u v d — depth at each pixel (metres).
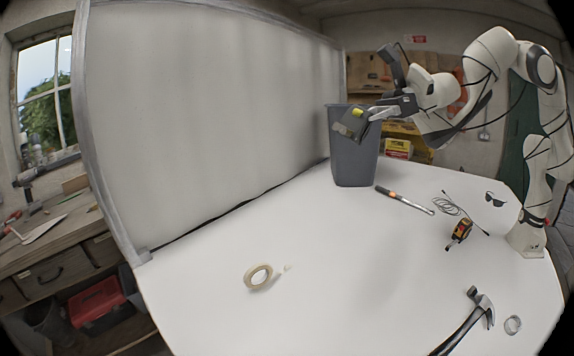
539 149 0.188
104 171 0.385
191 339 0.263
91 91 0.309
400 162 1.138
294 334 0.286
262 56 0.730
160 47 0.428
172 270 0.448
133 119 0.427
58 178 0.586
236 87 0.673
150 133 0.479
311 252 0.513
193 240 0.581
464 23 0.993
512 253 0.256
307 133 1.087
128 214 0.454
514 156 0.991
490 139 1.259
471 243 0.383
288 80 0.888
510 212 0.417
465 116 0.311
